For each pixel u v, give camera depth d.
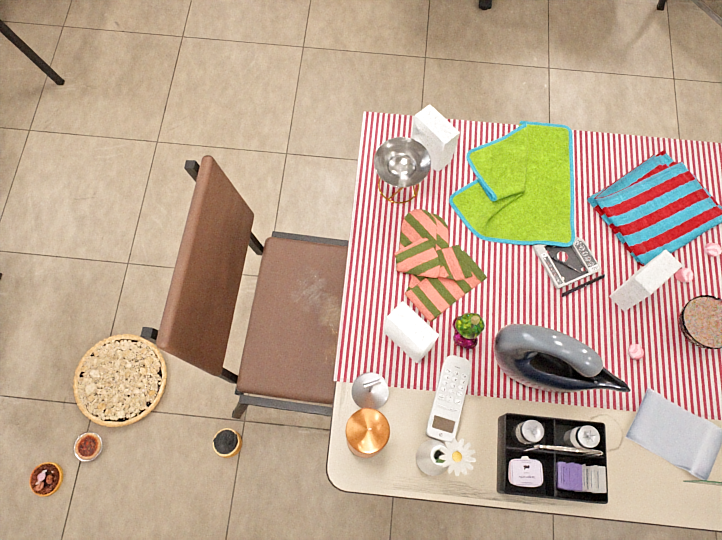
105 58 2.242
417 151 1.162
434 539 1.700
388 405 1.086
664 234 1.190
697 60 2.254
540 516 1.722
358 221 1.205
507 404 1.087
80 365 1.835
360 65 2.238
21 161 2.096
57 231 2.008
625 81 2.221
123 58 2.243
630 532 1.709
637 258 1.176
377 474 1.046
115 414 1.784
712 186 1.236
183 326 1.080
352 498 1.735
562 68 2.238
